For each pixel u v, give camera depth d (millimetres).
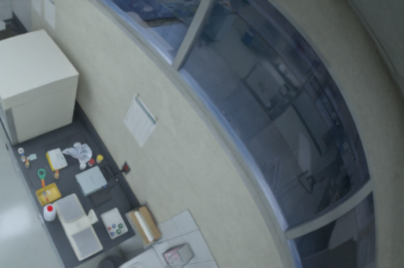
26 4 2257
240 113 3376
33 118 1800
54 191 1860
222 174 871
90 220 1685
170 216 1373
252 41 3118
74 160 1973
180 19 4706
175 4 4967
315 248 2215
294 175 2845
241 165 798
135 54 1131
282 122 3128
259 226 722
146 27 4309
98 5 1259
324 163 2284
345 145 3228
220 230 967
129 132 1505
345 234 1624
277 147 3088
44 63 1616
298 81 2451
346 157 3039
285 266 600
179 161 1132
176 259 1233
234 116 3340
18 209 2714
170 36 4215
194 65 3843
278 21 5152
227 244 936
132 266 1757
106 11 1229
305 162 2772
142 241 1555
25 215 2684
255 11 5730
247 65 3479
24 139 2000
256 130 3230
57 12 1725
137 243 1982
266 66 3056
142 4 4774
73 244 1621
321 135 2255
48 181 1899
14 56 1653
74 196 1772
